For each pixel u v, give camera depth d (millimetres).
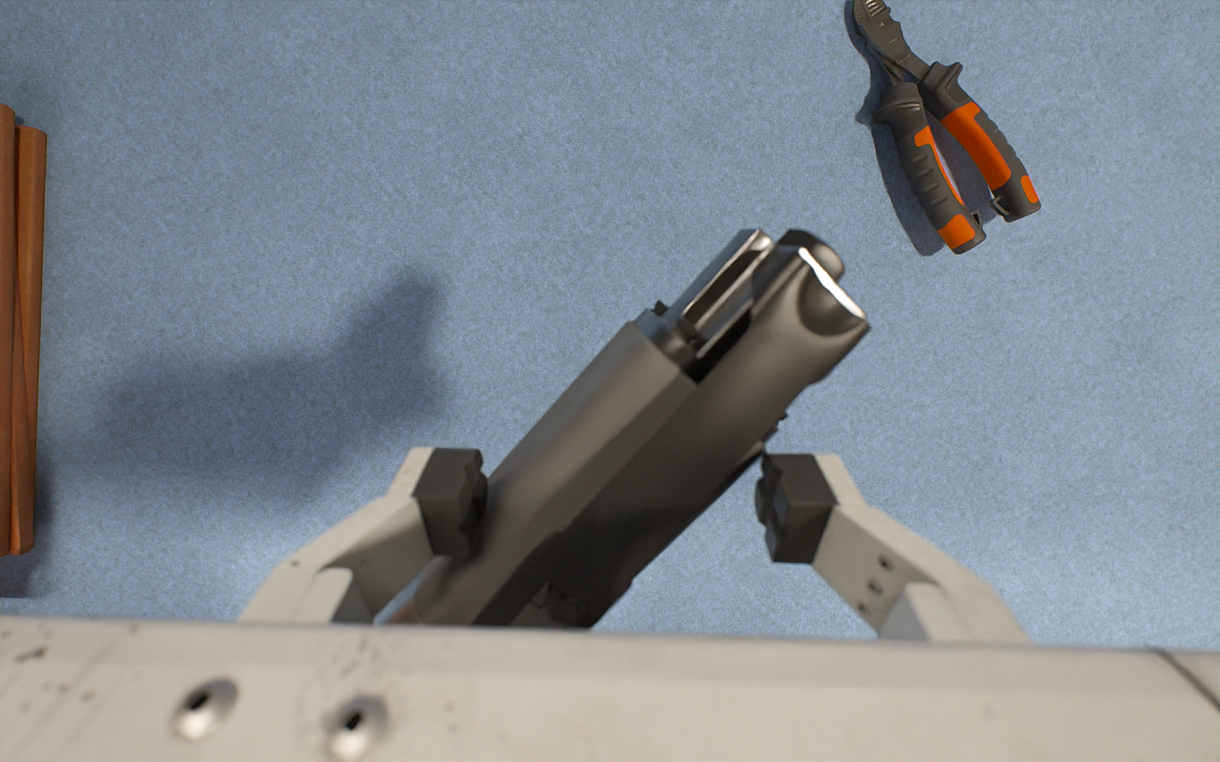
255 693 55
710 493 98
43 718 53
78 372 346
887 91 330
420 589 118
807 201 349
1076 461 370
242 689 55
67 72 330
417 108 337
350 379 351
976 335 360
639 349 101
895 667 57
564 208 345
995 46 343
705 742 50
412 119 338
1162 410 368
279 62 332
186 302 344
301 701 54
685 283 352
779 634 376
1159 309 362
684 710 53
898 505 369
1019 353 362
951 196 324
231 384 349
